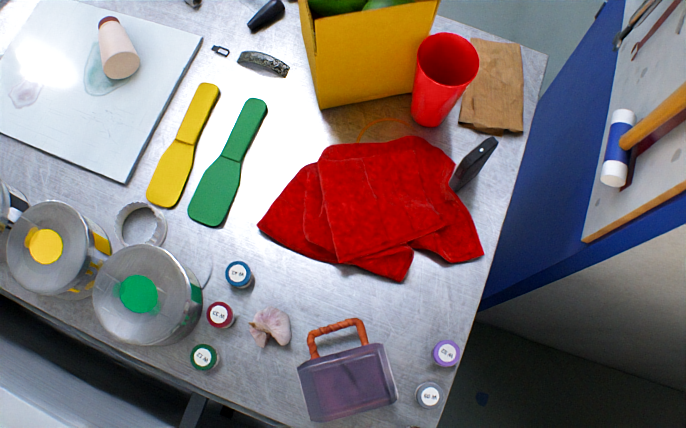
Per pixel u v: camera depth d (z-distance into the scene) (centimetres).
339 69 73.0
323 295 75.9
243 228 78.6
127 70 82.9
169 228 78.5
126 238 78.1
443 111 76.4
